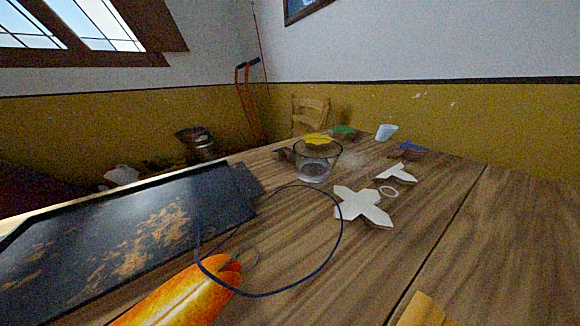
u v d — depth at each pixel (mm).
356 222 182
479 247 151
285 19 605
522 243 152
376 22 380
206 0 870
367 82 478
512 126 292
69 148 991
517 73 259
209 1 879
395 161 305
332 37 495
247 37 954
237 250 156
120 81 907
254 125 1692
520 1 226
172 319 86
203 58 1044
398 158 315
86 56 775
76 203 222
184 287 100
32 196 810
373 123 538
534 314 108
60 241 175
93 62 806
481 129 328
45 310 121
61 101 839
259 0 687
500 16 245
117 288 132
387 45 386
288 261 147
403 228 173
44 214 209
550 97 246
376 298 120
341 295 122
